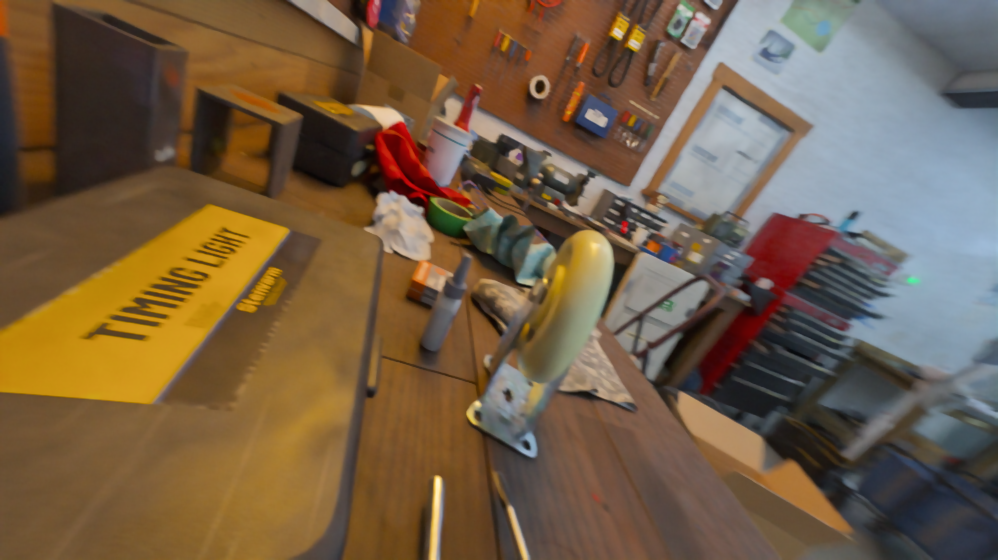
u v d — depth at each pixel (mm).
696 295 2072
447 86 1078
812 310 2416
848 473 2240
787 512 1386
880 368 3143
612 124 2211
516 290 461
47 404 94
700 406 1829
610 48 2039
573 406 342
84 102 258
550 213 1800
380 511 185
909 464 2243
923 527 1975
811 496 1550
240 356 128
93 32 244
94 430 93
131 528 81
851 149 2518
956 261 3037
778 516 1416
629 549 235
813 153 2494
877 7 2172
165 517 85
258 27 566
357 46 1137
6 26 272
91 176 277
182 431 101
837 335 2460
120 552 78
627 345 2086
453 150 737
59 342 107
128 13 354
